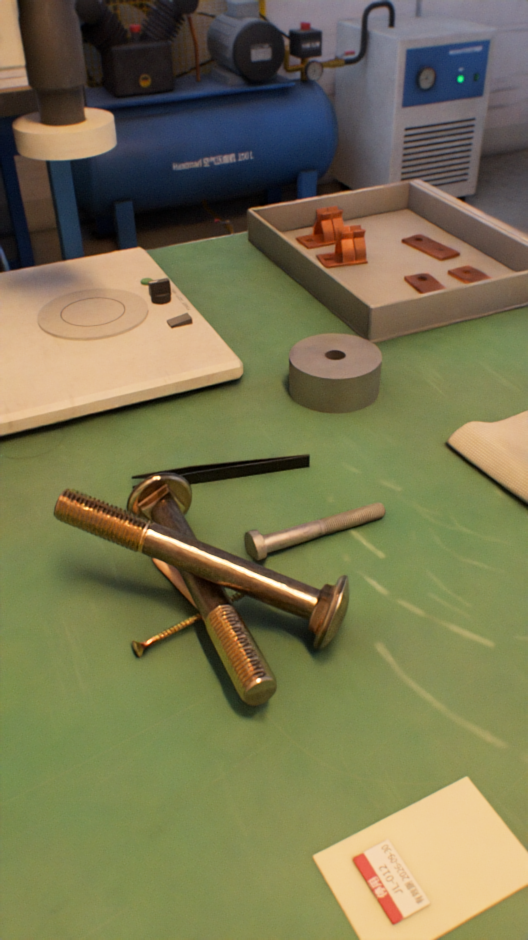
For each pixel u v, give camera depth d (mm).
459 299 714
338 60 2912
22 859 349
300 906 331
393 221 918
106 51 2566
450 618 452
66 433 604
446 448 579
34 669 430
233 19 2692
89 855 350
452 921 324
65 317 700
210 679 422
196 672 426
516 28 3467
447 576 478
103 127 600
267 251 851
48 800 370
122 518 436
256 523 519
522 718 399
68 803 369
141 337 674
